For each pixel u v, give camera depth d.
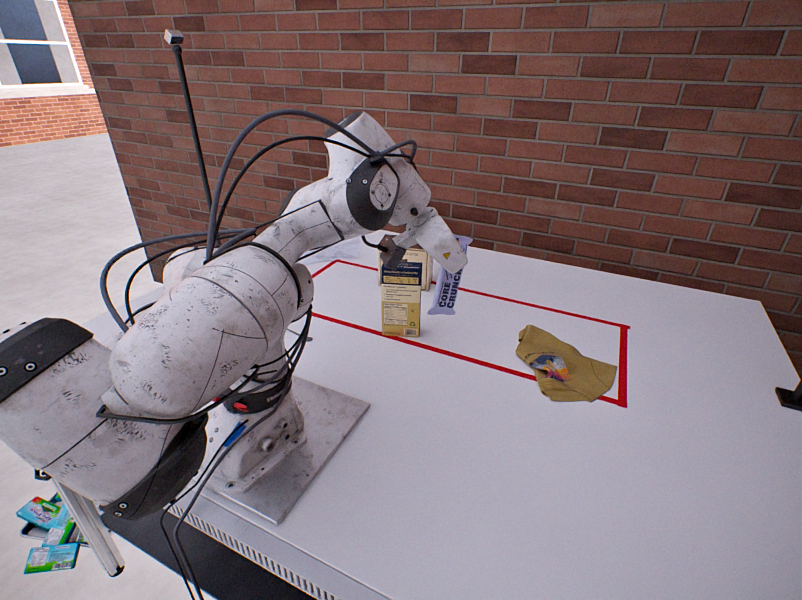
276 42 1.982
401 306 1.127
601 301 1.368
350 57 1.861
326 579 0.630
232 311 0.393
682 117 1.452
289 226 0.611
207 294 0.390
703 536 0.694
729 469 0.809
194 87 2.306
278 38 1.969
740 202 1.485
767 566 0.654
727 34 1.315
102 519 1.369
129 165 2.828
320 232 0.616
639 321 1.266
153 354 0.351
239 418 0.755
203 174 1.406
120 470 0.378
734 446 0.858
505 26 1.560
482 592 0.615
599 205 1.686
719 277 1.614
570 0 1.445
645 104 1.481
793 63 1.281
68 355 0.372
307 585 0.641
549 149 1.676
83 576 1.438
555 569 0.645
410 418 0.910
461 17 1.609
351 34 1.815
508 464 0.811
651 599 0.611
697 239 1.591
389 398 0.963
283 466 0.786
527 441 0.861
